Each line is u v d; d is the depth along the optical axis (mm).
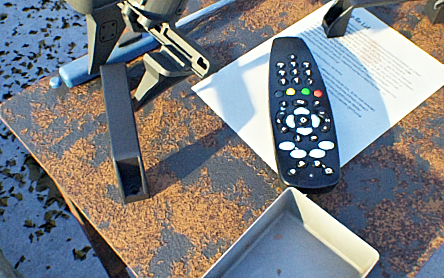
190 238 436
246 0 608
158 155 483
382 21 591
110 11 476
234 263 419
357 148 491
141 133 497
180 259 425
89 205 452
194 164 478
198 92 527
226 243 434
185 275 418
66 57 1483
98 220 444
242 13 595
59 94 523
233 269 418
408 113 516
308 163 447
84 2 360
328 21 575
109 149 486
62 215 1192
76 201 454
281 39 551
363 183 469
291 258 424
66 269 1126
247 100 522
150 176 470
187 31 577
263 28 582
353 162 482
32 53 1490
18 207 1209
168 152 485
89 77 527
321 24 585
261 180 469
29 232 1174
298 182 435
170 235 437
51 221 1189
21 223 1186
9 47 1502
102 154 482
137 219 445
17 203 1215
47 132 496
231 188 464
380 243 436
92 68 499
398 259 428
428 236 440
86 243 1161
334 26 558
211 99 522
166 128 501
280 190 464
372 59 557
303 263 422
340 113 514
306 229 439
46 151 483
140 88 457
